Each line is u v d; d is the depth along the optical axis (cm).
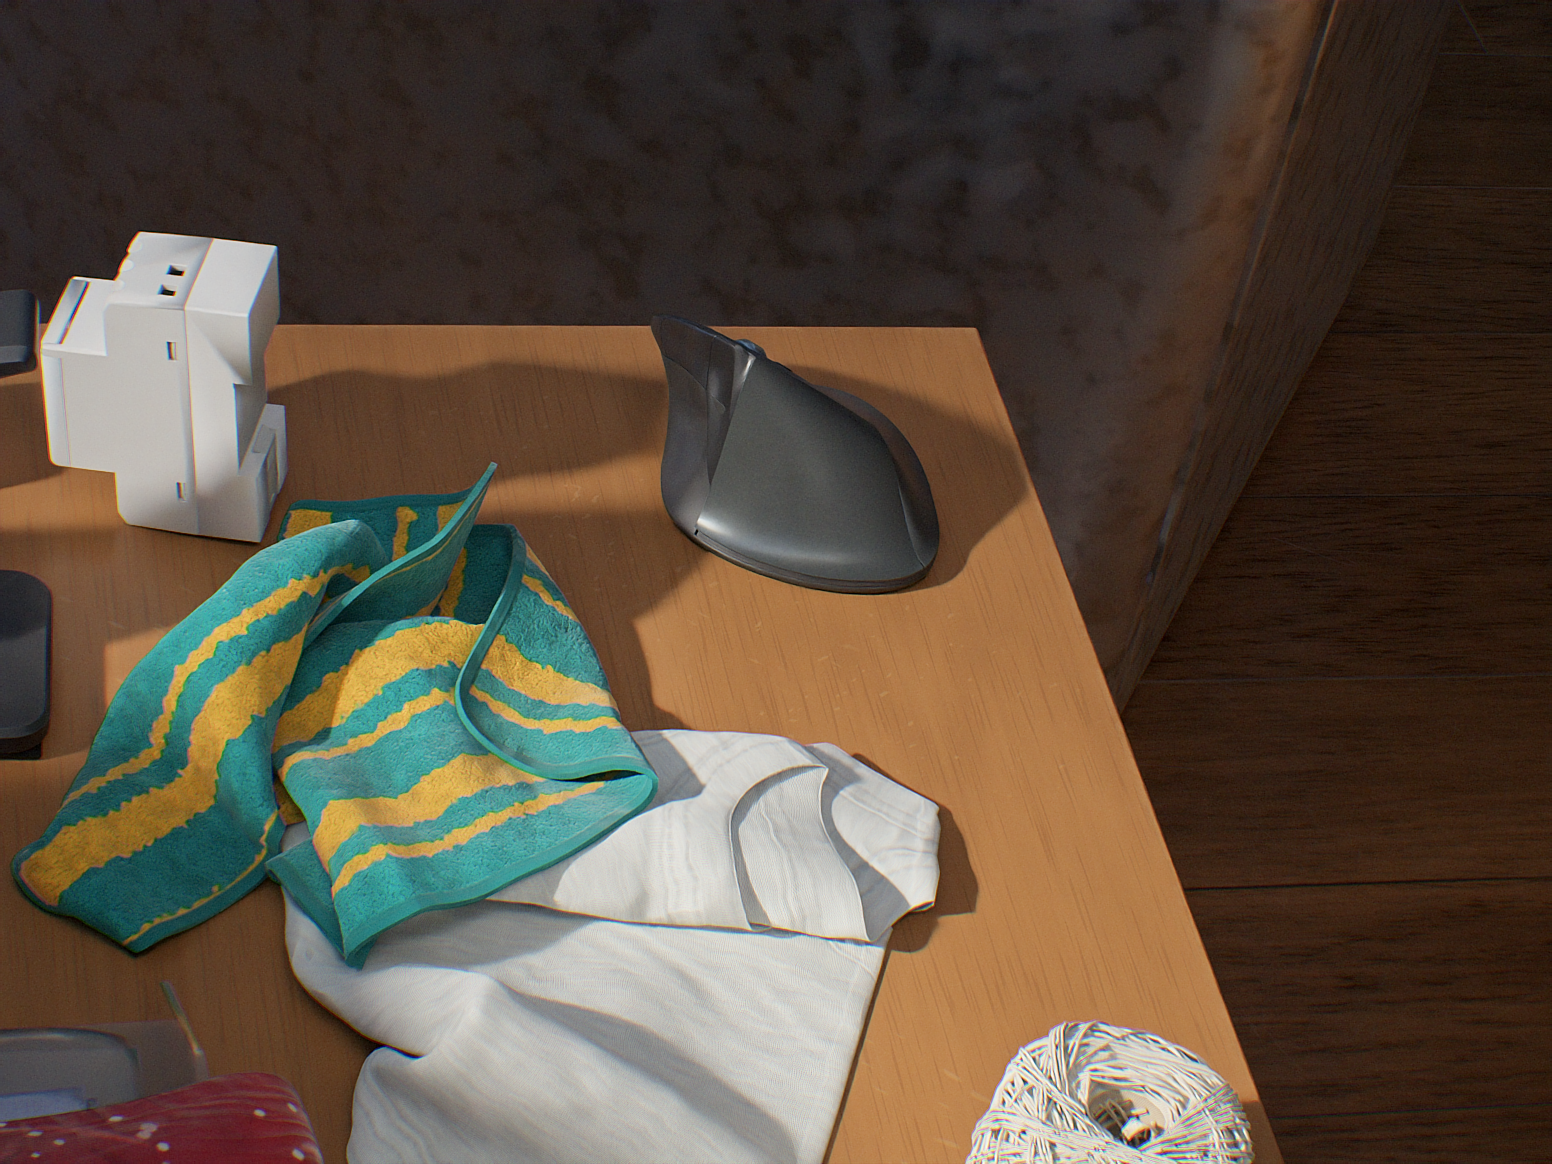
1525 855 227.3
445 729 111.9
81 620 116.3
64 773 111.4
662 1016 106.9
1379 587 243.8
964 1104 107.6
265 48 206.3
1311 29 187.7
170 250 116.4
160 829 108.8
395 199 207.6
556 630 117.0
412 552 114.0
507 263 206.8
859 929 110.3
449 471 124.2
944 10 188.5
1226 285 197.1
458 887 106.9
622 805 110.9
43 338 116.1
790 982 109.4
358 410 125.8
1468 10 298.2
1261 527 246.3
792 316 202.0
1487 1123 210.7
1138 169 191.0
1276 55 187.1
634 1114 101.9
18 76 217.6
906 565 123.2
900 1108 107.1
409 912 105.3
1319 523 247.6
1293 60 188.2
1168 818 224.7
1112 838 116.5
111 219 219.1
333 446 124.2
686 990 108.0
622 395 128.6
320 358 127.4
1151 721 230.8
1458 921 222.2
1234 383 213.9
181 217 216.0
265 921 108.4
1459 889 224.2
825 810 114.0
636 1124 101.9
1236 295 203.0
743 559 122.5
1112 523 205.5
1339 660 237.8
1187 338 198.0
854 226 197.5
